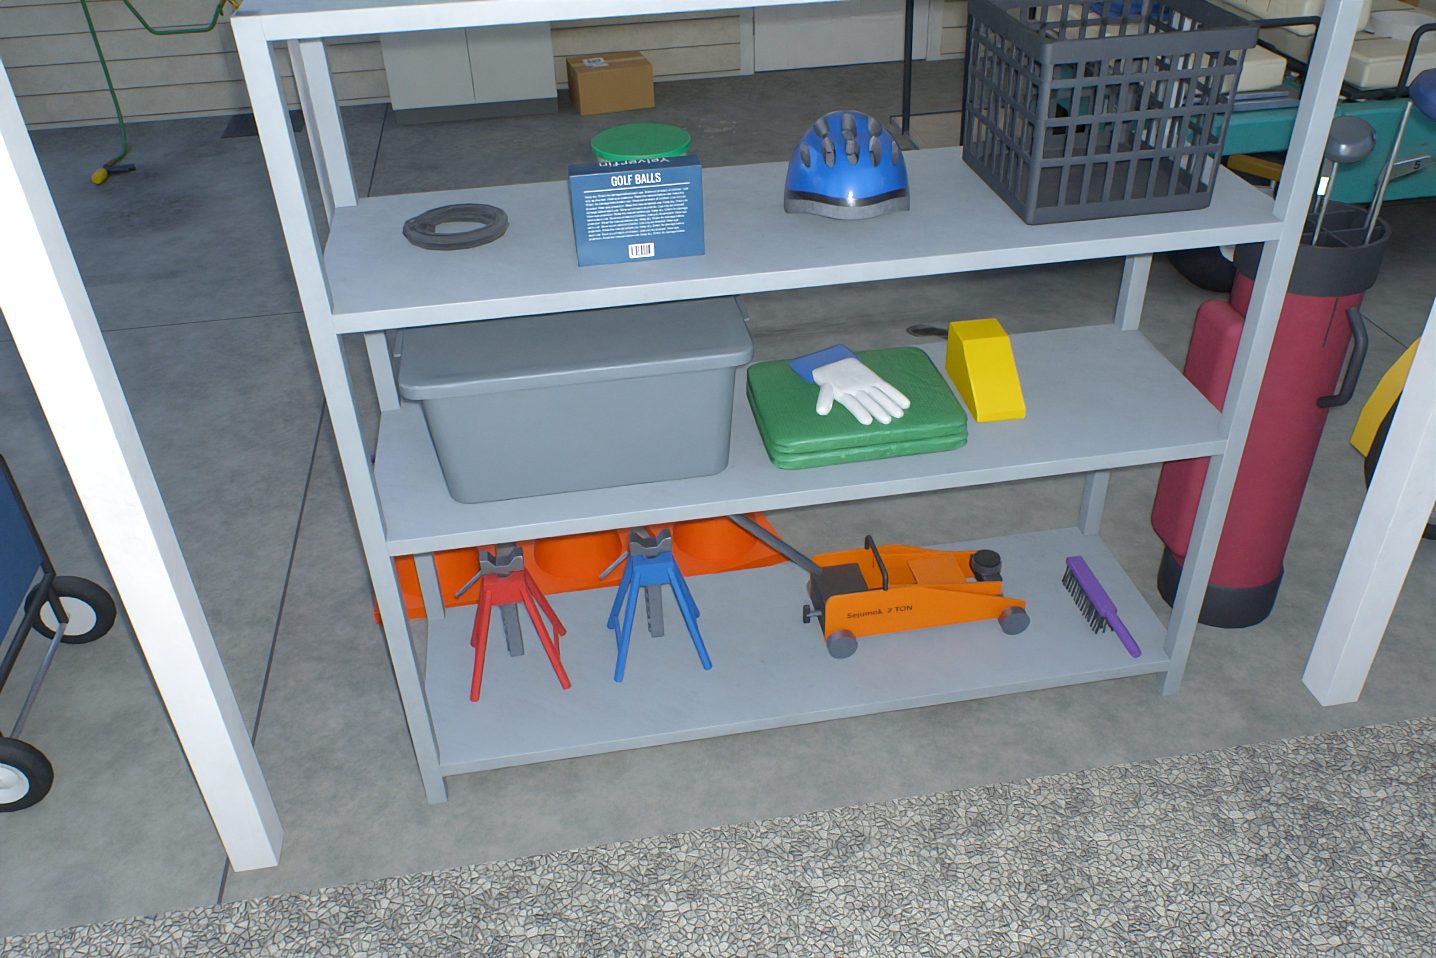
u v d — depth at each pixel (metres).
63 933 2.010
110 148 5.381
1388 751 2.256
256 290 4.093
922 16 6.037
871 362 2.179
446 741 2.212
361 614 2.669
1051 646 2.377
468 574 2.697
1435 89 1.879
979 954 1.929
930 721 2.353
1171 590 2.597
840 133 1.835
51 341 1.503
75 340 1.507
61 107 5.594
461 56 5.352
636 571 2.237
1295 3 3.455
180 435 3.322
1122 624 2.325
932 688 2.289
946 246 1.773
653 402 1.877
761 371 2.163
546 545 2.694
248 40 1.425
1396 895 1.998
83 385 1.543
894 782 2.228
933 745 2.301
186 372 3.623
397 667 2.014
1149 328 3.682
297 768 2.298
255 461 3.202
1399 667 2.440
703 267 1.736
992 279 4.001
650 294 1.703
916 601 2.350
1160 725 2.327
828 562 2.431
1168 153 1.791
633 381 1.846
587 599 2.536
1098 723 2.336
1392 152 2.004
